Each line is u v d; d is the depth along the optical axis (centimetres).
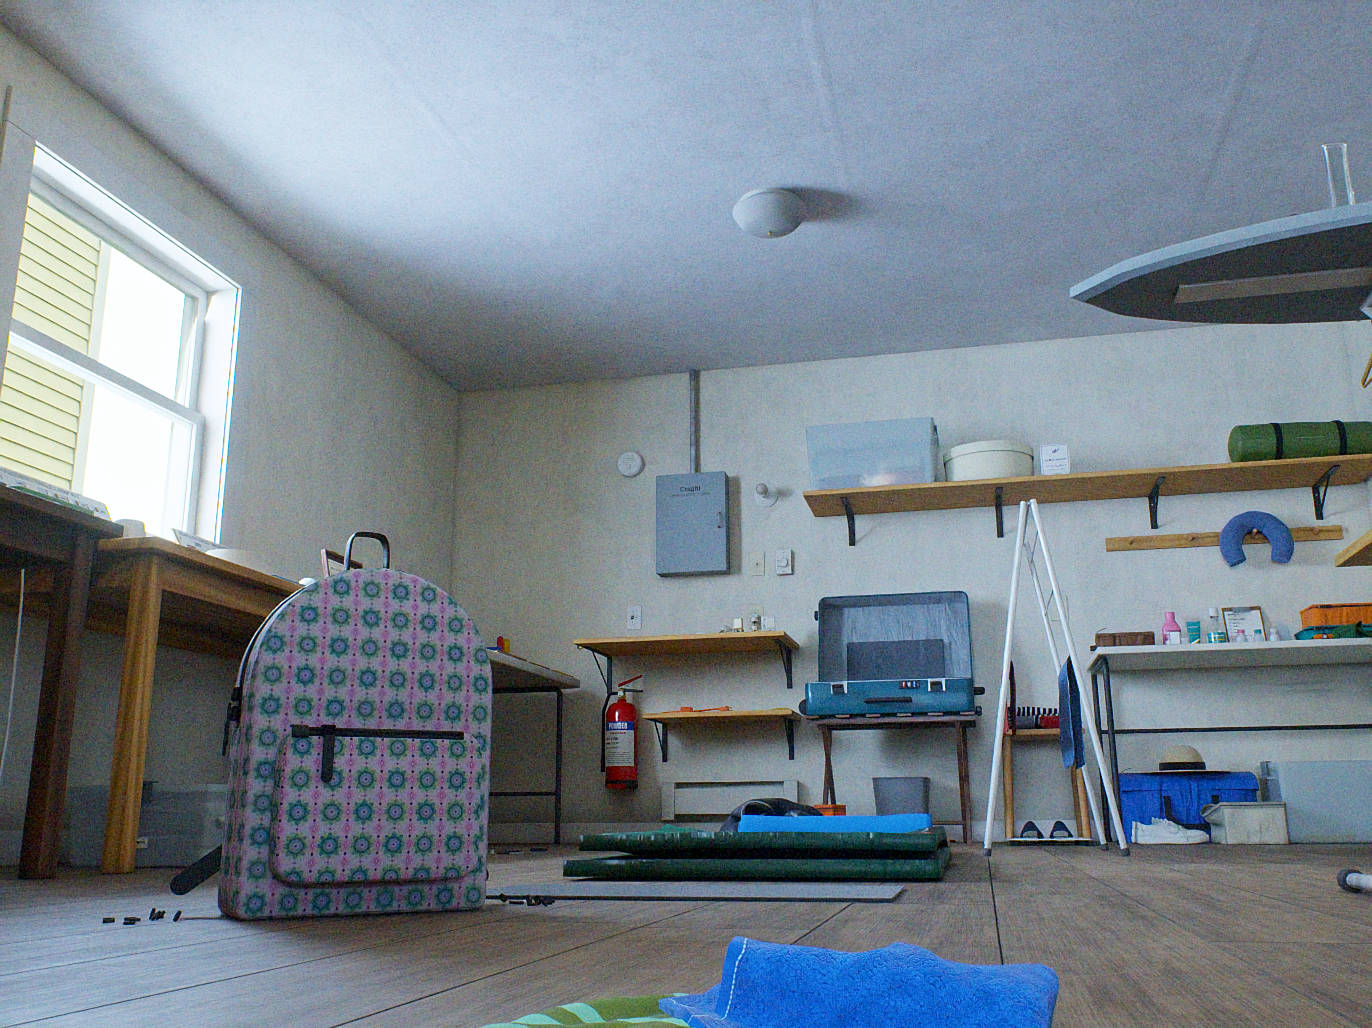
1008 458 519.5
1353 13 336.7
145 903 167.4
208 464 424.8
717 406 596.4
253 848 138.4
